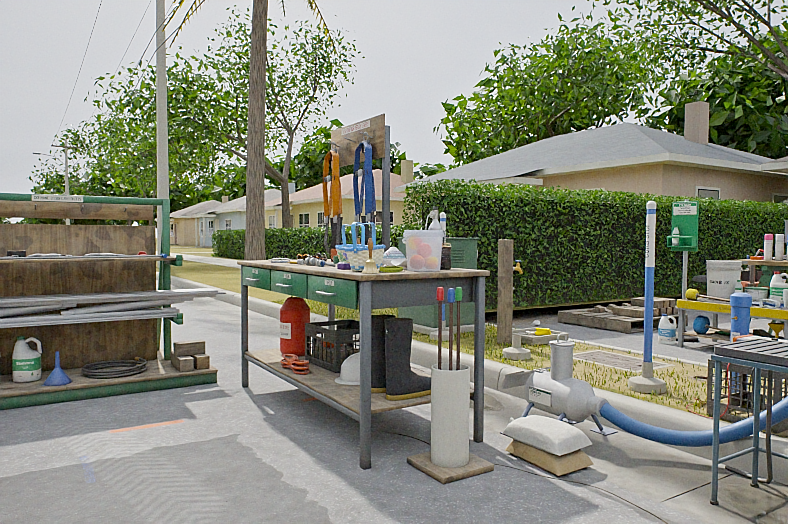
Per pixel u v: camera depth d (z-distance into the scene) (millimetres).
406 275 2667
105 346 4241
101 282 4210
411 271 2832
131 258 3884
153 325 4410
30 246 3970
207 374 4101
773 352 2151
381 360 2933
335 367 3372
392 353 2800
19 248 3937
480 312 2924
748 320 3236
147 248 4366
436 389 2572
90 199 4098
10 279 3917
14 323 3634
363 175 3819
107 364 4156
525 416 3113
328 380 3201
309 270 2994
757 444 2432
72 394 3660
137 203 4260
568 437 2583
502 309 4835
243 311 3990
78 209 4060
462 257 5463
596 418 3084
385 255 3275
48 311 4042
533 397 3118
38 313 4011
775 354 2113
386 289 2688
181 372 4019
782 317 4803
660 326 5786
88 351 4184
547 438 2588
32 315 3807
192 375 4046
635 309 6651
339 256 3187
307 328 3663
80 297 3821
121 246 4271
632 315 6659
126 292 4082
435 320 5326
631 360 4269
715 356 2252
